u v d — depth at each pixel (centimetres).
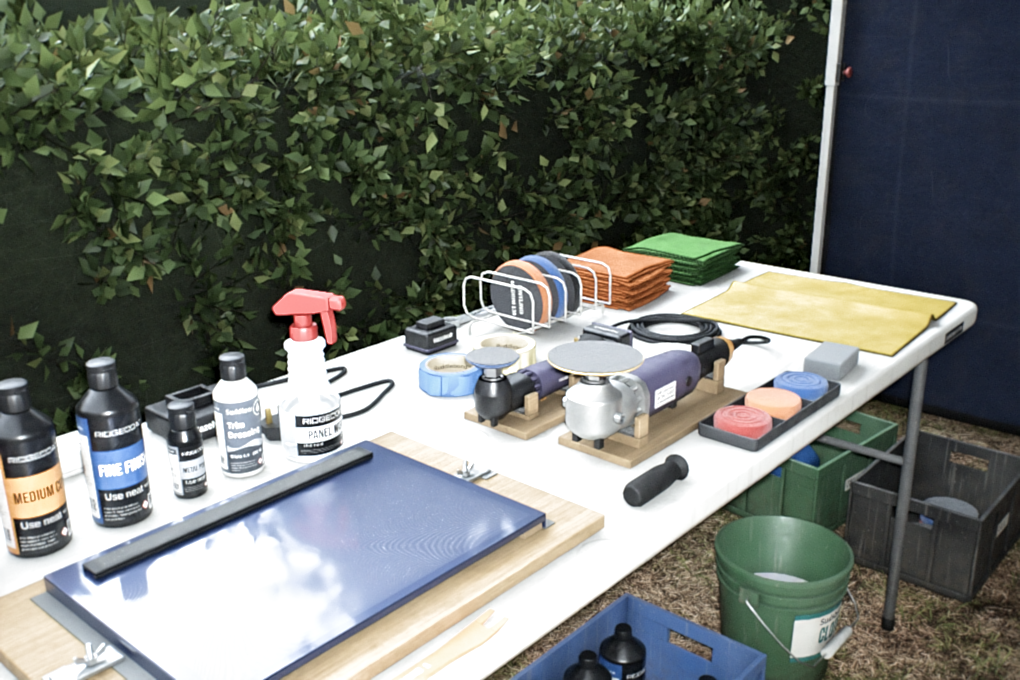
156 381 200.5
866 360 165.9
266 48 208.0
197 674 83.8
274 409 149.3
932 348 177.6
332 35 209.3
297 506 111.4
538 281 175.0
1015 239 288.3
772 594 189.7
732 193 377.9
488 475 122.0
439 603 96.7
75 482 127.4
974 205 293.4
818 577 209.0
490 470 122.7
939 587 228.8
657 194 314.5
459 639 94.5
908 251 310.1
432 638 94.1
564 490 123.6
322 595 94.7
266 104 207.8
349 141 213.5
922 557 230.4
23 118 172.7
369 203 231.3
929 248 305.4
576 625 221.2
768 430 135.7
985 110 285.0
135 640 88.4
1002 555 241.1
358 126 222.3
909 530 230.9
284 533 105.8
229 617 91.5
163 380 201.7
